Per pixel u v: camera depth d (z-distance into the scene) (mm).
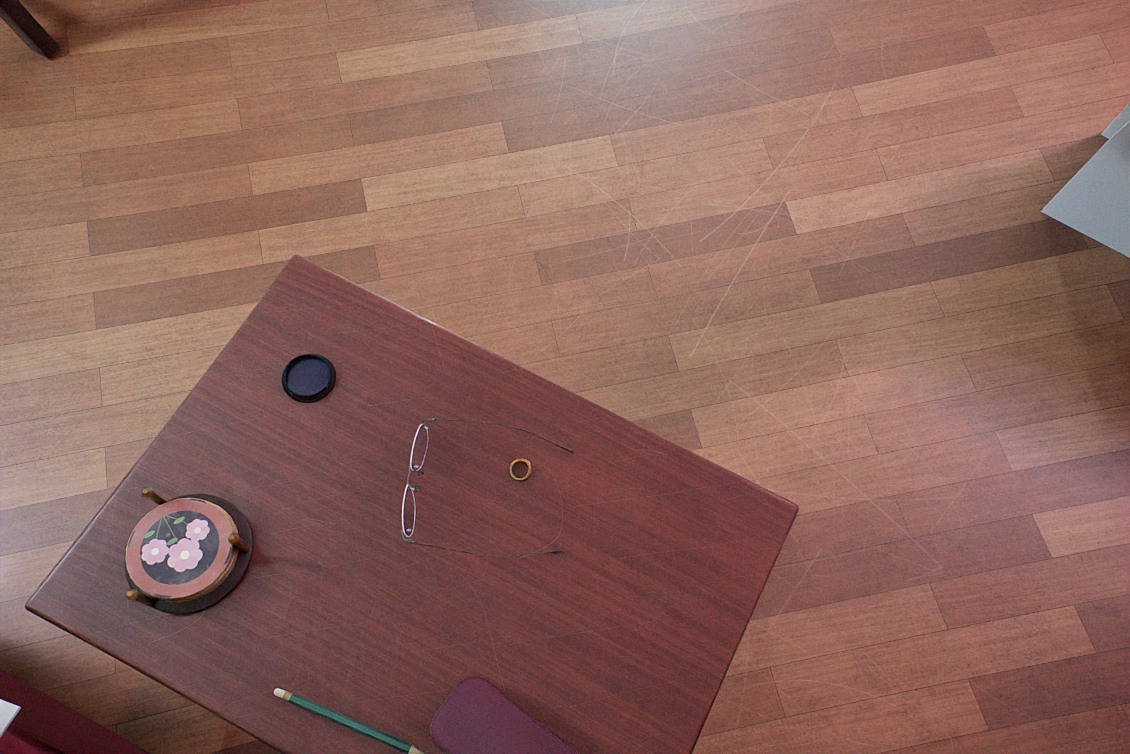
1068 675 1409
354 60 1783
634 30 1821
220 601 852
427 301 1608
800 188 1701
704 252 1651
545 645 842
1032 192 1702
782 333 1597
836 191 1699
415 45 1799
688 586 863
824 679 1397
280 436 908
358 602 853
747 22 1830
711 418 1540
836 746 1366
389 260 1635
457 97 1759
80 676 1384
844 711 1383
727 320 1605
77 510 1469
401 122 1737
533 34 1813
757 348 1587
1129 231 1618
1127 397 1565
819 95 1772
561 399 927
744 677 1396
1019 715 1388
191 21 1804
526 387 931
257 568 863
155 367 1555
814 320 1607
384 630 845
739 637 849
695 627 850
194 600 845
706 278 1633
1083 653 1421
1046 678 1407
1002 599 1445
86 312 1588
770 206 1687
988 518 1489
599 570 867
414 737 814
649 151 1725
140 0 1817
